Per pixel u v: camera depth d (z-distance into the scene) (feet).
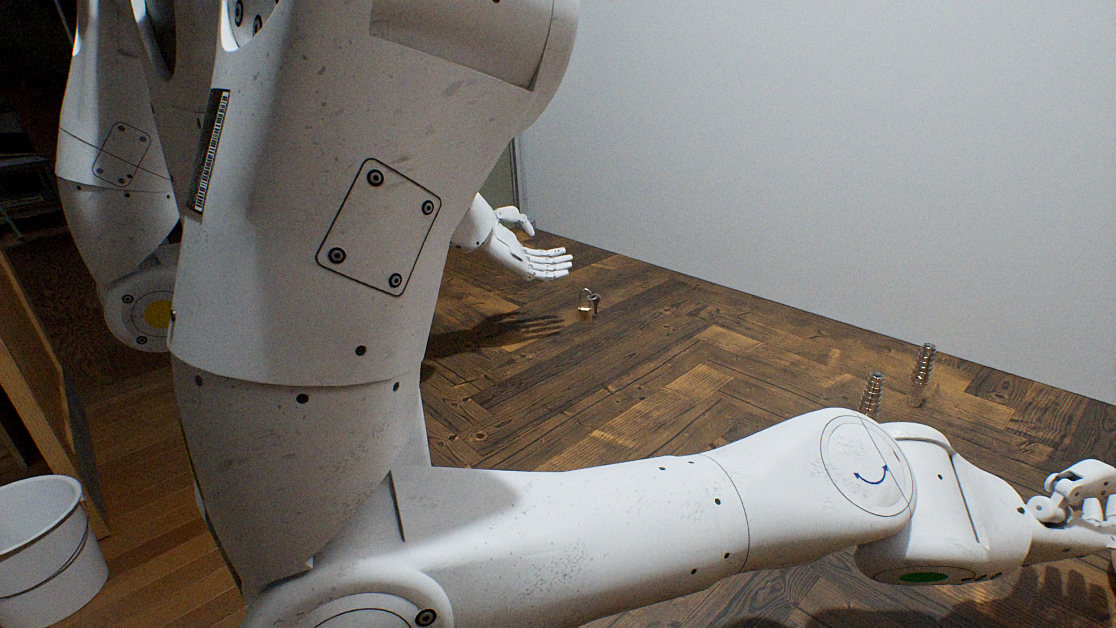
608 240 4.554
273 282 0.600
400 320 0.686
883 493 1.126
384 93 0.589
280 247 0.594
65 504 4.739
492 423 2.581
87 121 1.602
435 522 0.852
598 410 2.644
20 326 5.429
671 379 2.861
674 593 1.022
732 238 3.708
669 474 1.068
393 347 0.690
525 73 0.713
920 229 2.885
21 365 4.520
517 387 2.840
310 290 0.610
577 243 4.780
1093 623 1.638
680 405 2.659
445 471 1.004
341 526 0.715
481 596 0.836
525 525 0.897
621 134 4.089
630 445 2.412
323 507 0.694
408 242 0.658
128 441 6.454
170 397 7.244
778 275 3.556
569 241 4.833
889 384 2.760
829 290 3.346
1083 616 1.659
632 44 3.764
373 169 0.604
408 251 0.662
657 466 1.091
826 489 1.098
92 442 6.397
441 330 3.425
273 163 0.571
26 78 19.575
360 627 0.758
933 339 3.018
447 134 0.650
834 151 3.061
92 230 1.698
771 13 3.057
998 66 2.450
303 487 0.675
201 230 0.611
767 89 3.211
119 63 1.577
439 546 0.812
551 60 0.723
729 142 3.493
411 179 0.634
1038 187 2.489
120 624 4.394
